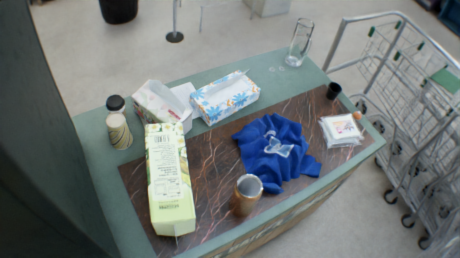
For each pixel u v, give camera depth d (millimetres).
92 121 979
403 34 3455
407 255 1616
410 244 1670
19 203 279
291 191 904
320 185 928
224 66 1226
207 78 1171
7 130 241
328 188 1184
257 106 1110
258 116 1079
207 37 2782
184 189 733
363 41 3131
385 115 2189
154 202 700
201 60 2565
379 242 1681
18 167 243
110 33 2693
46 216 329
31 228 330
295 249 1632
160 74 2406
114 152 917
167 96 936
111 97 922
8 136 239
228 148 980
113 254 592
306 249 1636
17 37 378
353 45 3040
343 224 1757
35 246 372
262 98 1138
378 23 3499
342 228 1739
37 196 290
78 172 628
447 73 1486
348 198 1882
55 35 2618
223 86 1046
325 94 1194
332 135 1026
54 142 475
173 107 943
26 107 347
